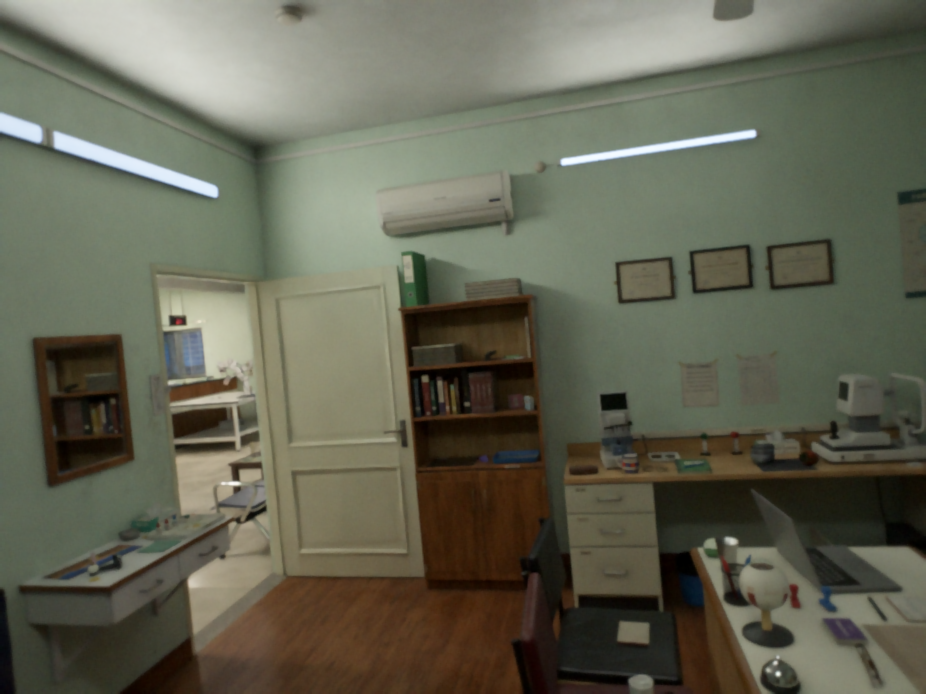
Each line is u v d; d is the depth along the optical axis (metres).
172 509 3.031
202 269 3.588
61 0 2.329
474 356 3.941
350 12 2.602
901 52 3.331
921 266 3.360
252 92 3.331
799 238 3.499
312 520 4.151
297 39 2.793
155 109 3.309
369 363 4.006
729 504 3.648
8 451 2.334
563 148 3.782
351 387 4.043
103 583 2.261
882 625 1.588
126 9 2.428
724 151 3.570
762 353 3.570
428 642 3.159
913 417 3.072
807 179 3.476
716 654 2.005
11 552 2.312
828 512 3.526
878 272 3.414
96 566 2.357
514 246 3.879
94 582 2.279
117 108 3.036
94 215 2.838
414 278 3.725
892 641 1.512
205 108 3.493
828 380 3.496
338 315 4.042
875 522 3.472
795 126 3.479
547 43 3.063
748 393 3.597
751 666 1.465
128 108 3.110
